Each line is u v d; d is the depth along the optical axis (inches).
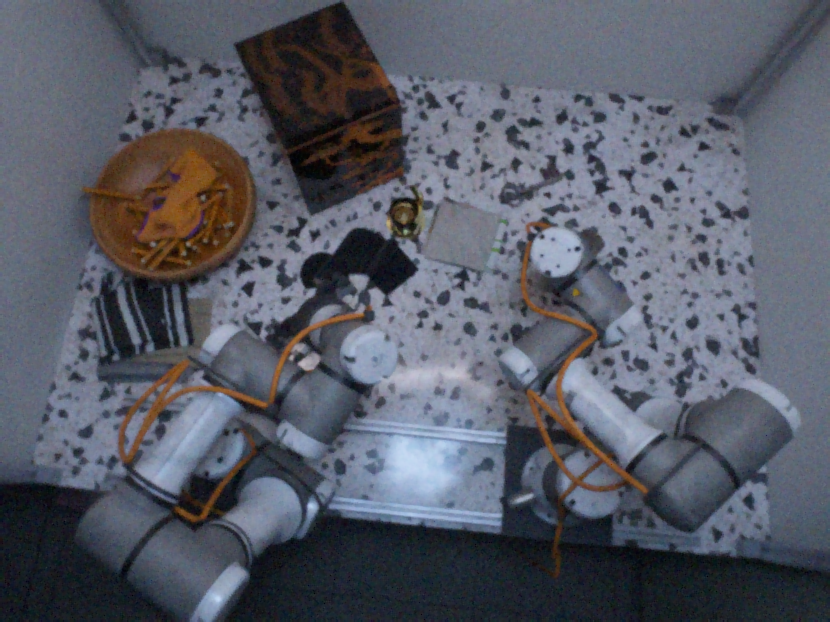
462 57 47.35
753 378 42.93
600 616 67.06
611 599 67.56
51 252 41.21
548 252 28.94
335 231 46.11
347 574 68.26
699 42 43.25
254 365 26.49
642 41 43.75
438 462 41.22
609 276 29.56
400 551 68.98
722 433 24.35
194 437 25.70
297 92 38.34
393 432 41.01
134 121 48.86
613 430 25.94
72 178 42.77
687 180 47.45
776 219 42.84
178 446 25.45
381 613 67.11
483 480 40.89
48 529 69.50
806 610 39.23
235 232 43.87
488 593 67.73
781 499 39.06
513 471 40.06
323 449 26.39
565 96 49.63
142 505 24.42
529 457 40.32
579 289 29.25
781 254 41.81
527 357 28.11
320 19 39.98
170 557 23.57
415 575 68.25
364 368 25.67
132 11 45.91
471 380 42.85
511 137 48.50
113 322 42.47
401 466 41.14
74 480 40.80
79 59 42.17
